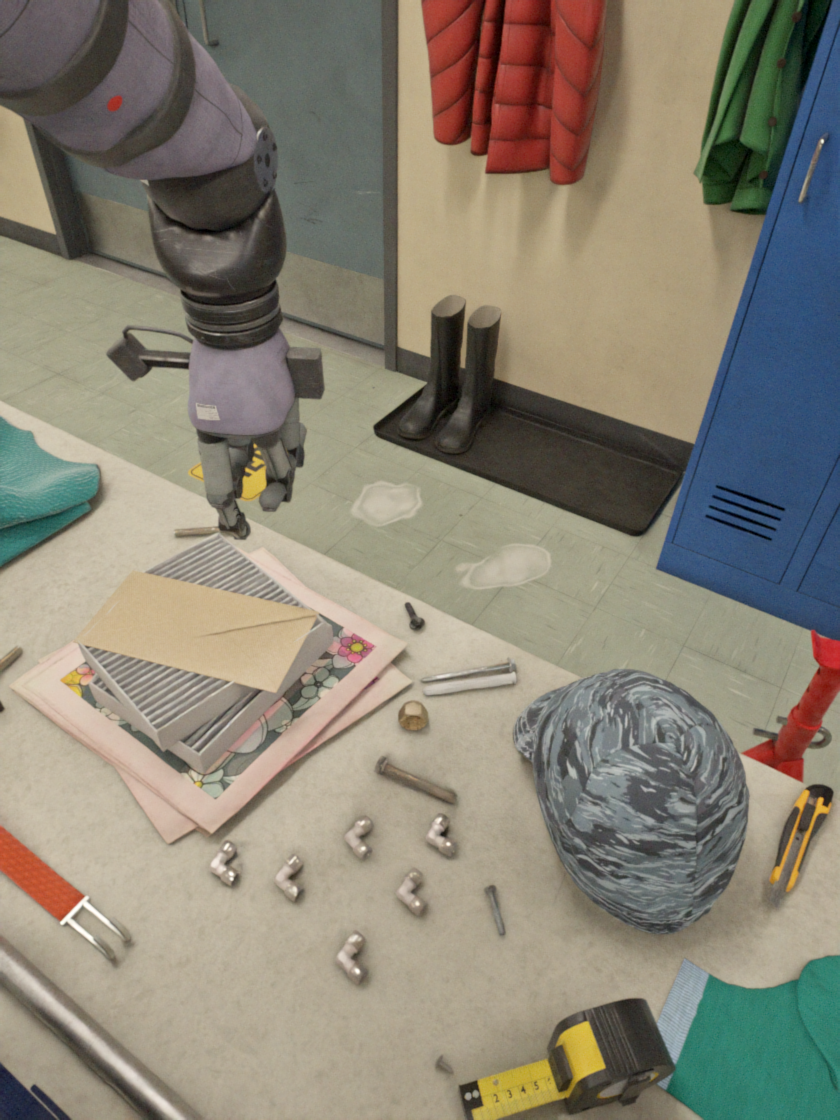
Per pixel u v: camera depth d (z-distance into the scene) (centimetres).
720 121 164.9
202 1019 58.4
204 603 81.0
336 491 227.8
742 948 63.0
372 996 59.8
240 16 245.6
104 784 72.9
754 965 62.1
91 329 300.8
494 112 188.0
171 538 99.0
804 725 126.8
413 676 83.2
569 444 247.6
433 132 208.6
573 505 224.4
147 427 250.9
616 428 243.5
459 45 188.1
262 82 254.8
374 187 253.9
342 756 75.6
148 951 61.9
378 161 247.7
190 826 69.3
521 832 70.1
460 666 84.3
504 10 184.7
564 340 236.8
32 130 314.4
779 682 178.1
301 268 290.6
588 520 220.2
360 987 60.3
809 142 134.5
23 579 92.9
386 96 222.7
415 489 229.3
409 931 63.5
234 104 37.8
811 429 162.2
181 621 79.0
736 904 65.7
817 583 181.6
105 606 80.7
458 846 69.0
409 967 61.4
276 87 252.9
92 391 266.7
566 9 166.6
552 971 61.4
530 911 64.9
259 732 76.1
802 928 64.3
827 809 71.2
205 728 73.1
